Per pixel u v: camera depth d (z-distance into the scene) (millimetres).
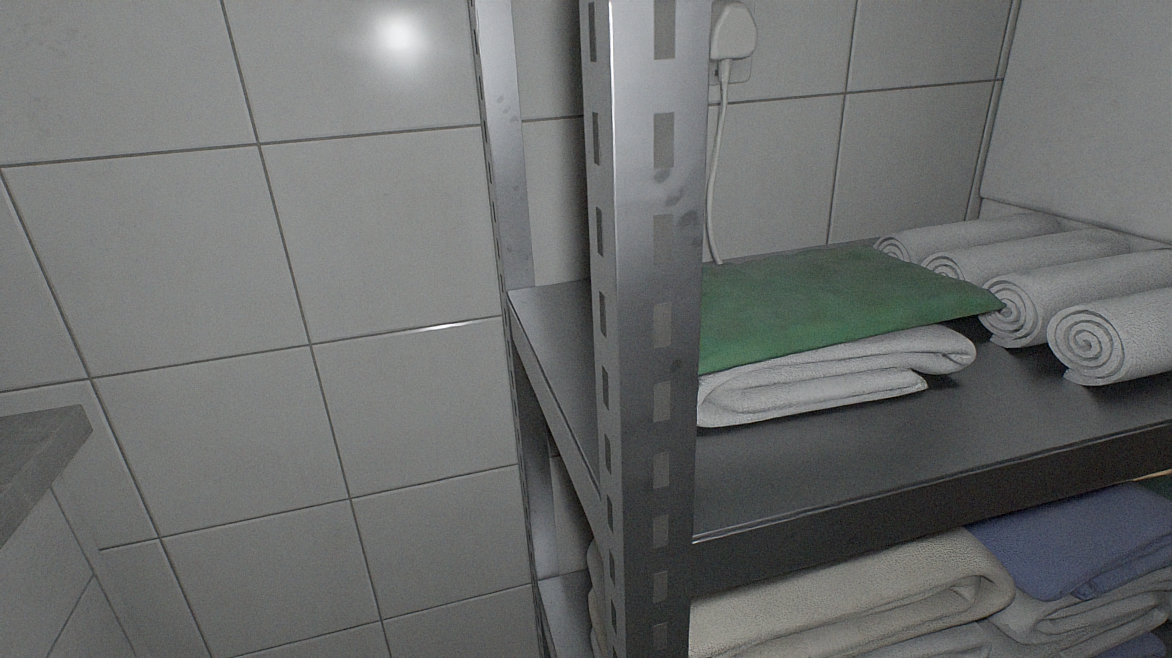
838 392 415
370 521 749
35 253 550
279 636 782
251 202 577
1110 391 428
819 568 526
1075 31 564
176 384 625
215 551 711
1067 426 394
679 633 346
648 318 260
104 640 611
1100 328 418
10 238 539
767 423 415
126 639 649
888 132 723
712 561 334
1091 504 642
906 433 397
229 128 549
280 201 583
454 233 638
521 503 798
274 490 700
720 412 410
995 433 392
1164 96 506
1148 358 404
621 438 282
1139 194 535
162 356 611
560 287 663
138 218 558
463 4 558
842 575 516
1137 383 435
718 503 347
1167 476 822
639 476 293
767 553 343
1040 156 614
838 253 510
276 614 767
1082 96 567
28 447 506
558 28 586
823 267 480
